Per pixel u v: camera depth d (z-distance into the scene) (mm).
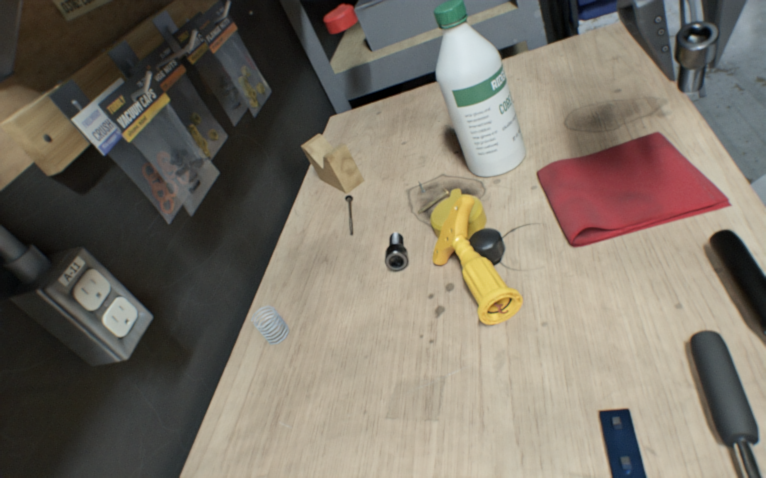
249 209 814
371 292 657
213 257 709
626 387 438
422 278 640
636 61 825
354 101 1376
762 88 2058
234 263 749
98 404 503
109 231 559
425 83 1373
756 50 2263
